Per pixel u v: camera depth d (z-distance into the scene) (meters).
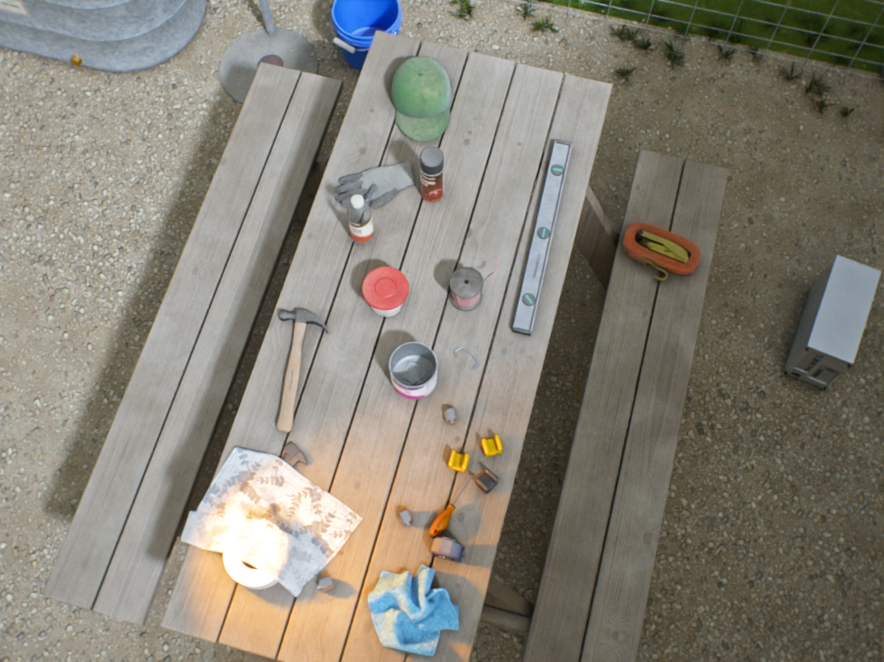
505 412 2.643
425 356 2.678
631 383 2.996
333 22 3.793
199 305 3.102
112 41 3.785
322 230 2.851
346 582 2.480
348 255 2.832
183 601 2.467
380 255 2.819
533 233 2.842
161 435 2.946
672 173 3.268
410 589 2.463
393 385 2.650
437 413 2.643
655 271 3.135
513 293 2.772
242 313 3.091
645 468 2.898
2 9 3.761
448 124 2.981
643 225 3.120
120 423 2.961
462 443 2.613
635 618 2.741
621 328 3.063
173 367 3.026
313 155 3.303
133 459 2.919
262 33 4.025
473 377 2.680
